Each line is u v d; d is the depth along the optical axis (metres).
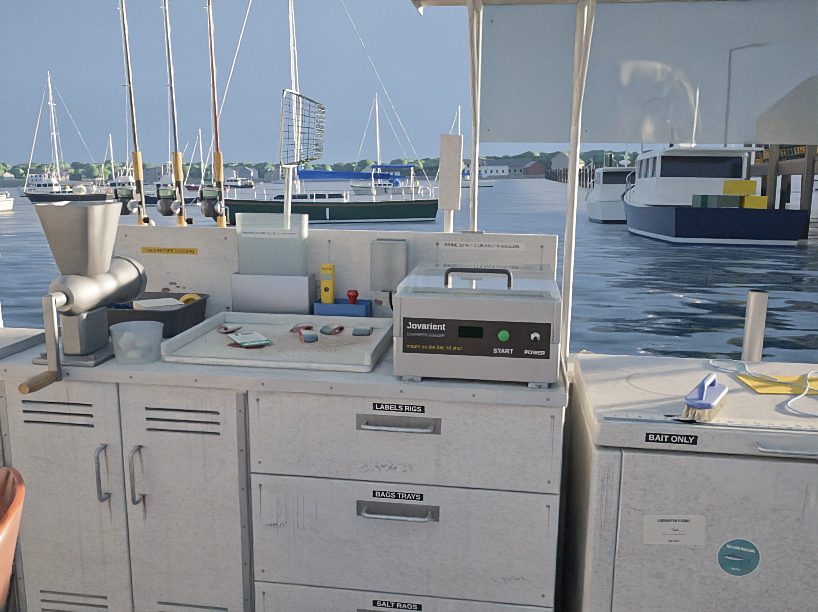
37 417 1.671
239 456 1.618
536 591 1.582
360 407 1.558
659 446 1.484
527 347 1.498
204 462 1.634
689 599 1.537
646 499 1.509
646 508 1.513
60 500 1.705
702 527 1.503
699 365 1.915
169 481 1.655
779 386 1.735
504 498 1.552
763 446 1.455
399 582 1.623
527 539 1.562
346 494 1.601
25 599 1.770
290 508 1.626
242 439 1.609
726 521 1.494
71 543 1.723
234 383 1.573
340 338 1.834
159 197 2.060
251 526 1.647
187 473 1.645
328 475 1.598
